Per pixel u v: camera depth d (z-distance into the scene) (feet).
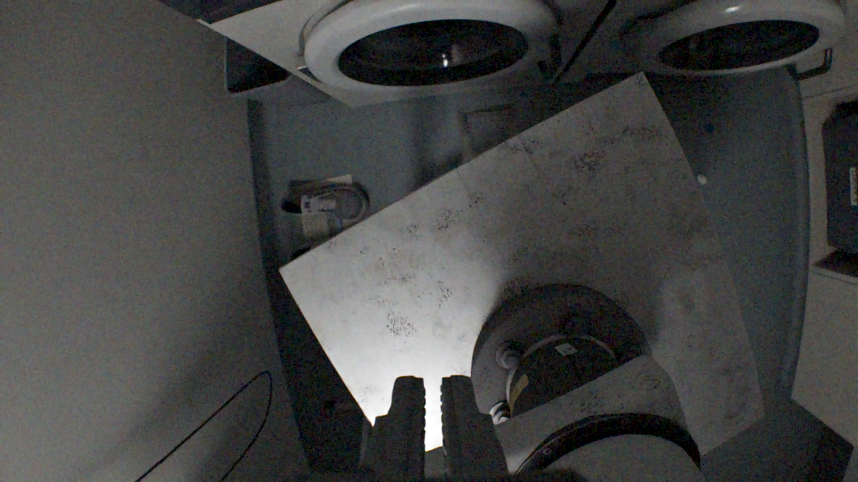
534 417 0.666
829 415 2.512
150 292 2.149
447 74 2.663
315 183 3.833
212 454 2.426
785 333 3.439
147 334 2.065
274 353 3.631
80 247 1.623
